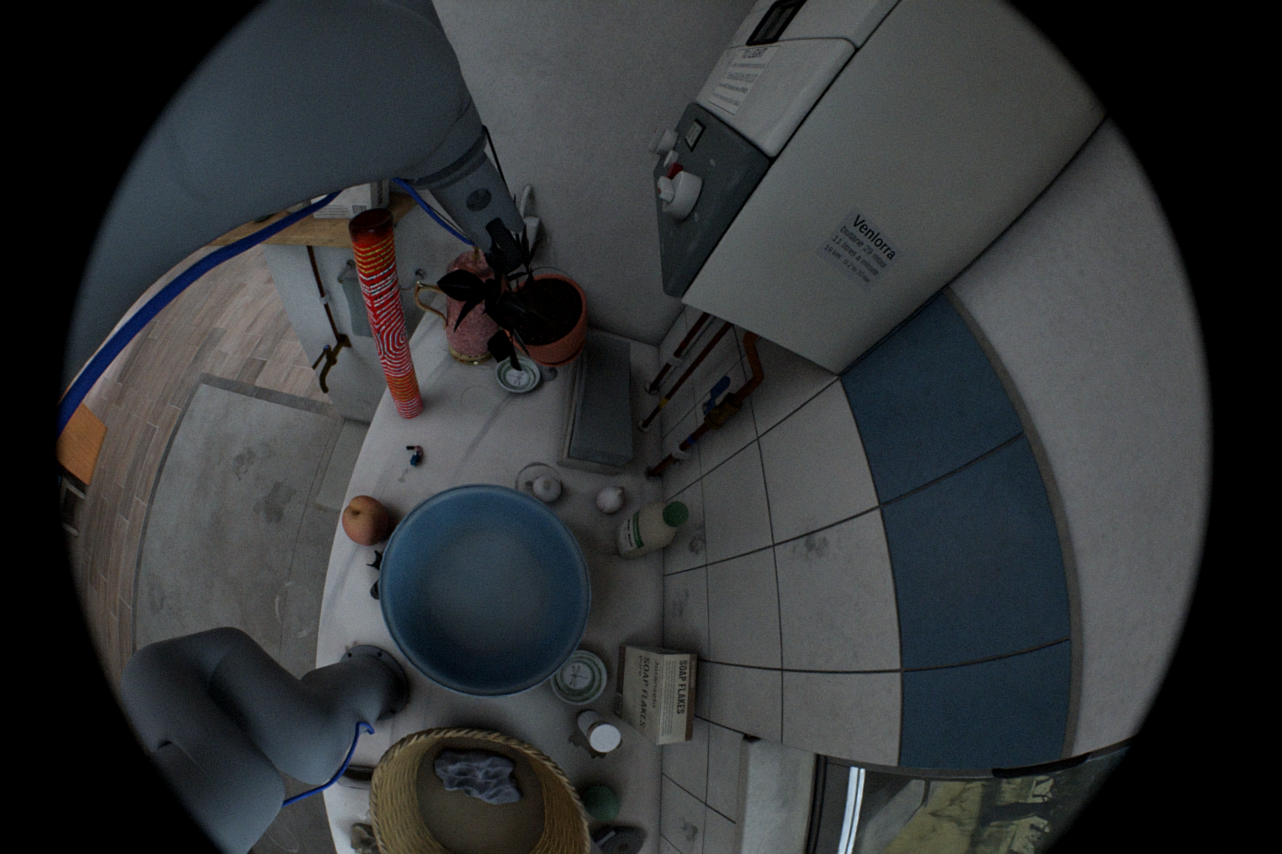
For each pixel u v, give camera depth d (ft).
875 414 0.909
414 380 1.628
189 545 1.879
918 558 0.677
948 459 0.649
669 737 1.115
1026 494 0.421
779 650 1.049
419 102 0.198
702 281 0.798
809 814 0.814
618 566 1.967
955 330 0.644
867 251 0.645
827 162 0.476
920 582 0.651
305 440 3.609
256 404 3.313
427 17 0.172
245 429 3.086
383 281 0.997
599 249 2.136
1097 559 0.206
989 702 0.333
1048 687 0.205
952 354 0.657
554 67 1.021
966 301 0.616
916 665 0.570
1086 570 0.229
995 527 0.487
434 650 1.248
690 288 0.822
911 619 0.639
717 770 1.070
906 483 0.766
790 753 0.964
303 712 0.422
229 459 2.779
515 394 2.213
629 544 1.815
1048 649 0.251
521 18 0.717
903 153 0.398
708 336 2.107
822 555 1.004
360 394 3.544
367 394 3.553
